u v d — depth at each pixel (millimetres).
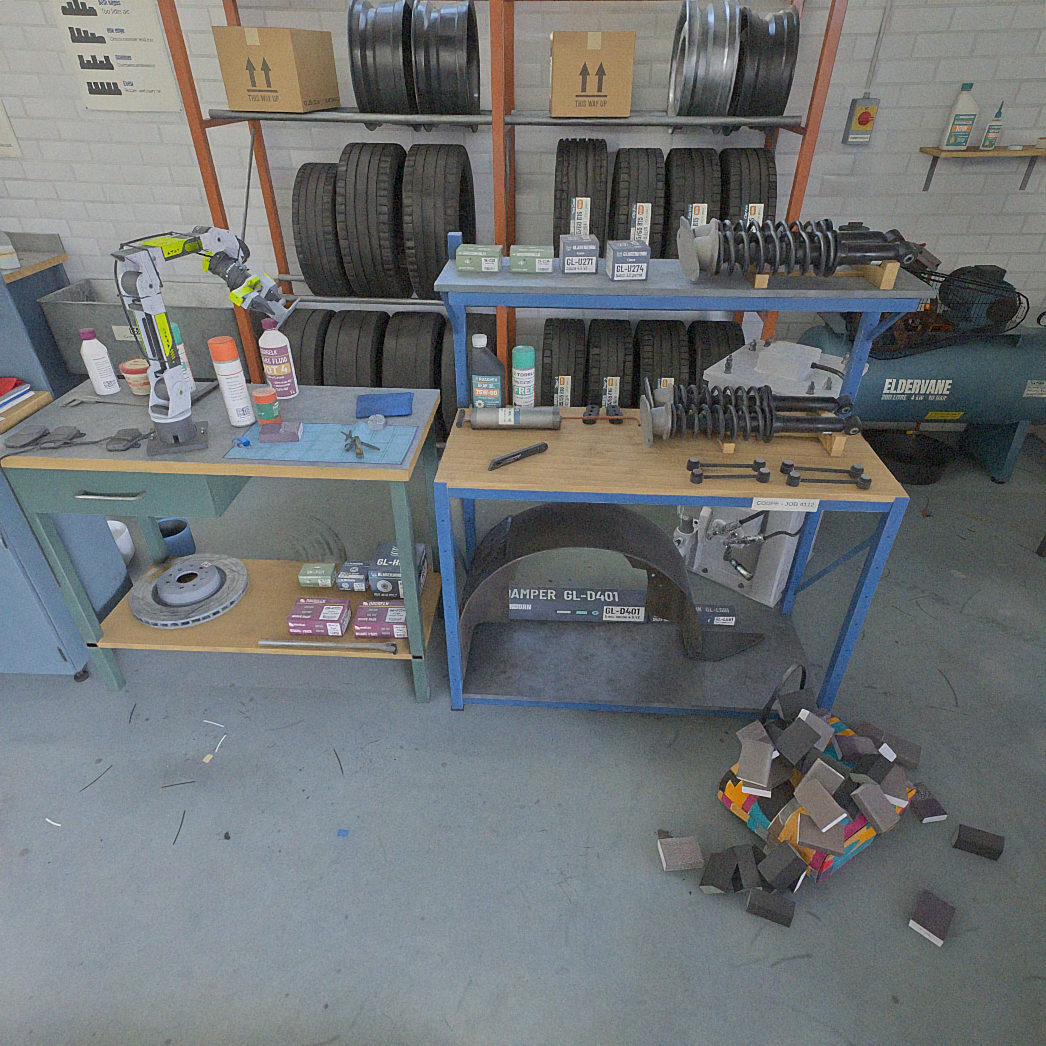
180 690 2286
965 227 3320
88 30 3086
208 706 2230
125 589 2480
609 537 1943
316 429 1889
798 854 1709
